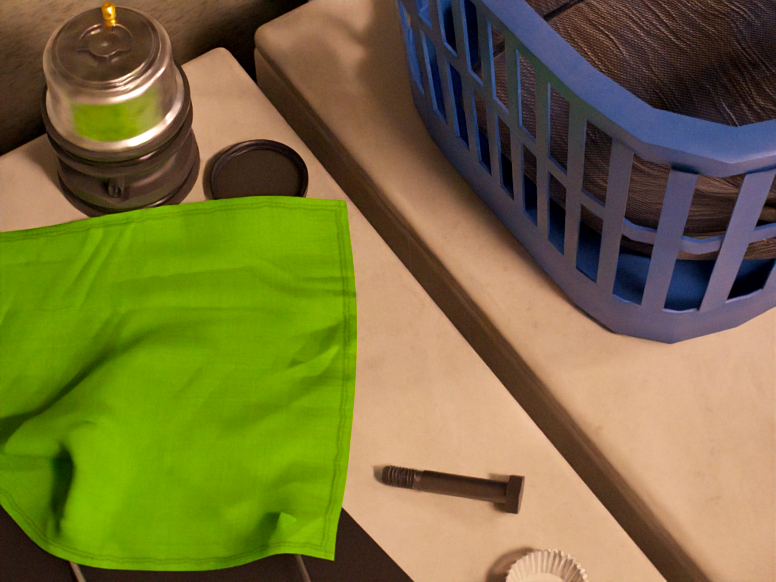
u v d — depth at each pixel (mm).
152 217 1057
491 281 1038
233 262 1043
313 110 1127
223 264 1043
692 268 1038
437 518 942
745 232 880
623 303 970
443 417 981
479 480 941
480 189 1055
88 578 913
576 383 995
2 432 954
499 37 1071
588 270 1037
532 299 1030
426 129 1107
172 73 1009
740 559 926
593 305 1001
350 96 1123
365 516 943
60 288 1031
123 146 1006
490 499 938
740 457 965
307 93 1128
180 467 954
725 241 884
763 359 1004
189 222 1057
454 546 932
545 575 921
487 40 898
